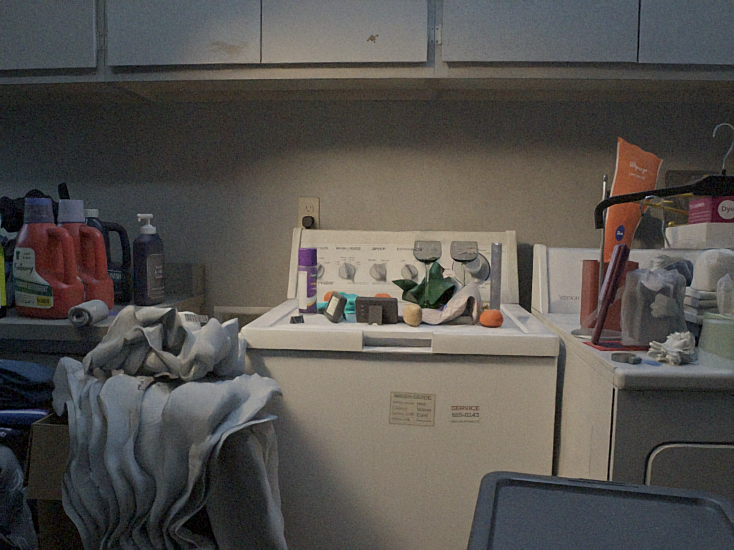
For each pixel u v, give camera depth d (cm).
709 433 95.1
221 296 202.7
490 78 160.8
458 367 129.6
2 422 119.9
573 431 120.5
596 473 104.7
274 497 119.3
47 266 146.3
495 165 192.2
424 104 192.0
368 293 180.8
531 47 156.5
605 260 133.5
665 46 153.9
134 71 166.8
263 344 131.2
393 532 134.1
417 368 130.2
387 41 159.0
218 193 199.5
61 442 105.6
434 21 159.7
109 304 159.6
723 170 117.6
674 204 188.9
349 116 194.1
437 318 145.9
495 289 144.3
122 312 112.4
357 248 185.9
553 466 135.9
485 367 129.1
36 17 165.3
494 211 193.5
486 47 157.3
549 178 191.3
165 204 201.2
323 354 131.5
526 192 192.2
